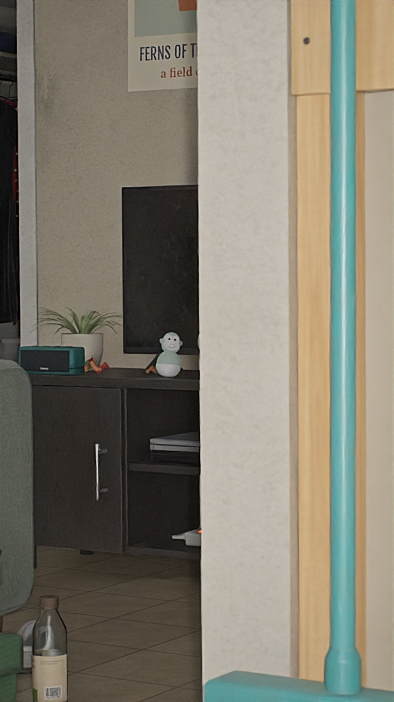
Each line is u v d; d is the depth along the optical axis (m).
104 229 4.701
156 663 3.376
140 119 4.623
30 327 4.832
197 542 4.223
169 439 4.237
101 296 4.716
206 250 1.718
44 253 4.811
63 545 4.324
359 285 1.711
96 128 4.700
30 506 3.199
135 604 3.967
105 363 4.412
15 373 3.170
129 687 3.185
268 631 1.701
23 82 4.806
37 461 4.354
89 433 4.266
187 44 4.534
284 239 1.671
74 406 4.286
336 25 1.565
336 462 1.582
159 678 3.253
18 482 3.162
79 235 4.746
